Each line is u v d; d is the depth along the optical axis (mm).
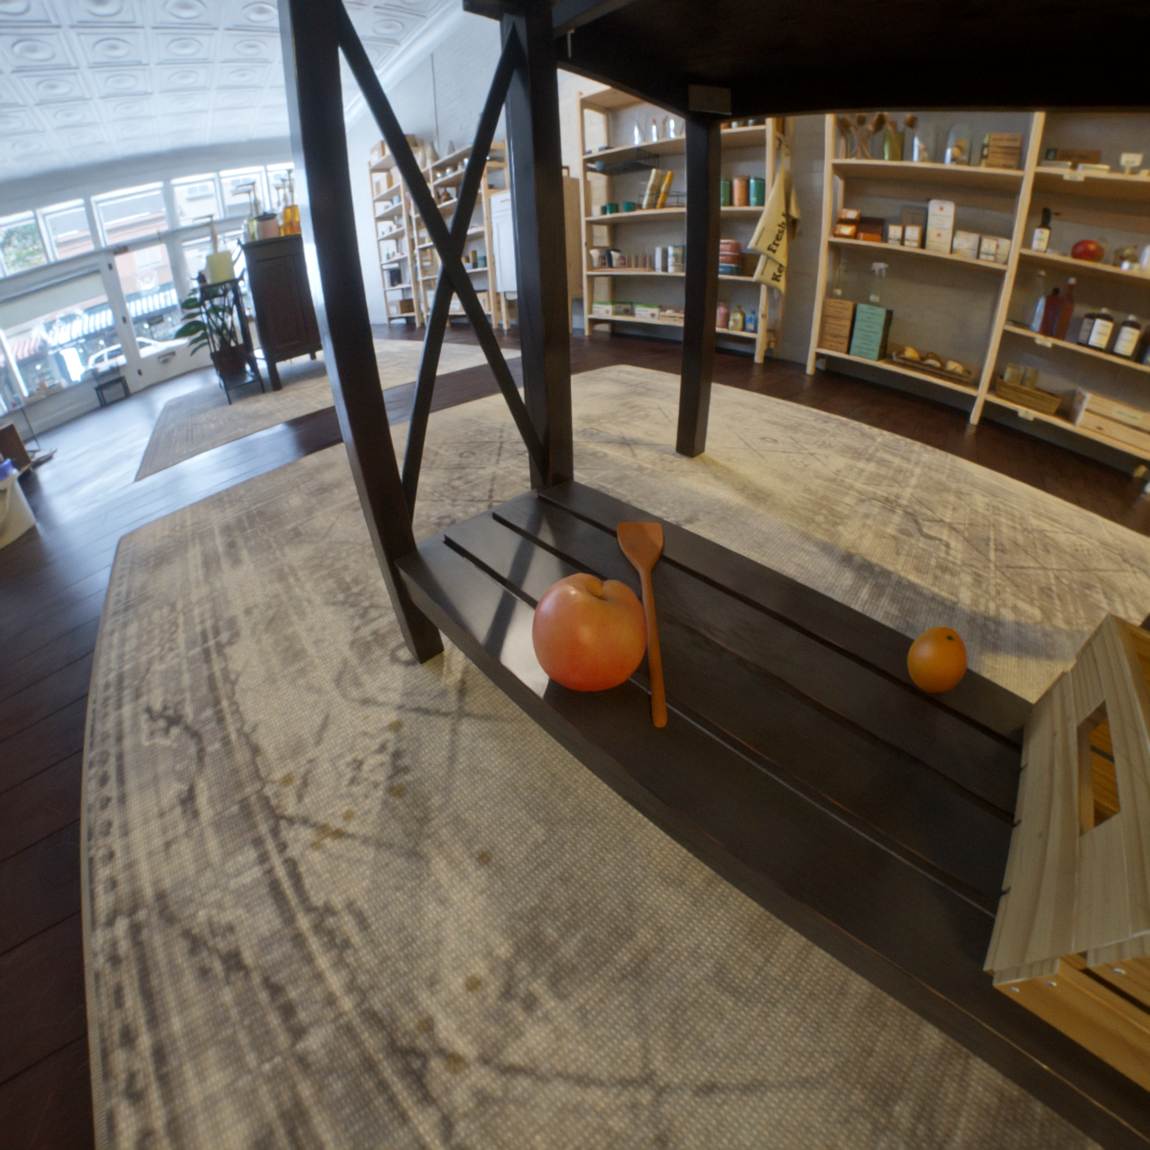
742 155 1811
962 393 1575
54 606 666
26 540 975
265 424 1634
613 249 2556
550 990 249
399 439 1274
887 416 1406
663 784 244
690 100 575
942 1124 117
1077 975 73
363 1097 171
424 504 913
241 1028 196
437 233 349
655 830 361
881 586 616
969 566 635
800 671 304
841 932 154
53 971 187
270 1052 186
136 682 505
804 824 208
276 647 577
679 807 230
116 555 830
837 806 215
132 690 491
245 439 1504
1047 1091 72
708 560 428
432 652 550
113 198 3494
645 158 2167
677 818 231
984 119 924
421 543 503
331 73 210
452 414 1443
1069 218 876
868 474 962
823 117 1401
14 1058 126
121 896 261
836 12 287
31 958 188
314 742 449
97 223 3393
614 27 400
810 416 1344
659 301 2717
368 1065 191
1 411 3470
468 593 405
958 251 1169
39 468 1896
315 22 180
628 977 254
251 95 2964
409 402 1652
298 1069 180
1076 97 225
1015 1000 92
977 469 1001
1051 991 79
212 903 280
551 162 371
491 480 989
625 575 416
